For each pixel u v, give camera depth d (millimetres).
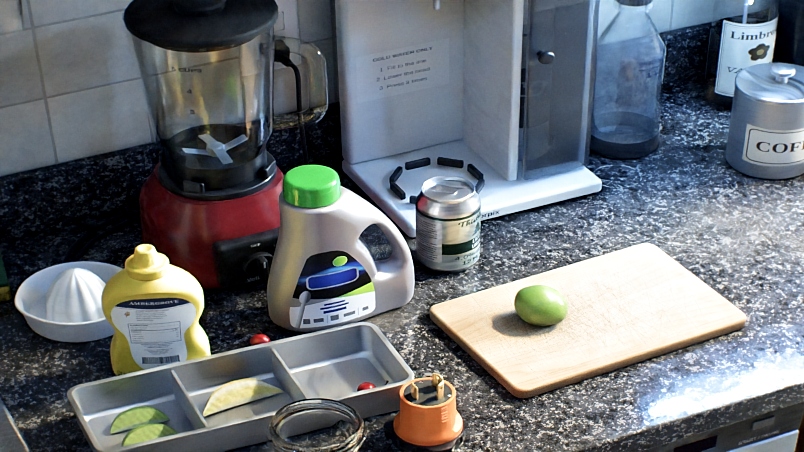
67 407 1886
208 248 1999
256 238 1999
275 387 1897
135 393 1876
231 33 1832
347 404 1840
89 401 1860
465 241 2039
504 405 1883
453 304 2004
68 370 1936
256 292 2050
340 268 1929
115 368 1911
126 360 1898
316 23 2126
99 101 2074
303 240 1894
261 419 1804
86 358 1953
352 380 1918
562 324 1972
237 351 1889
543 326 1970
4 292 2027
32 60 2001
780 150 2196
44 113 2054
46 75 2022
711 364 1935
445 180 2041
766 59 2321
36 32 1979
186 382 1892
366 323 1927
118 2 1997
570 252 2108
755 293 2039
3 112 2031
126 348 1885
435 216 2011
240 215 1993
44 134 2073
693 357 1946
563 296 1962
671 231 2142
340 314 1975
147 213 2036
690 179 2234
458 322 1977
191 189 1977
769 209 2178
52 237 2143
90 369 1938
